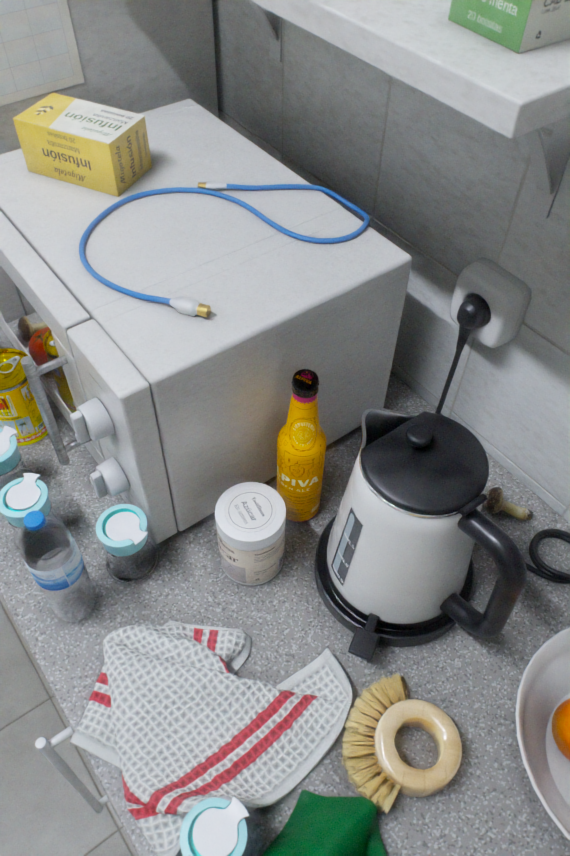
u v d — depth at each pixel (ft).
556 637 2.220
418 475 1.987
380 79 2.561
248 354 2.189
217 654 2.320
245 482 2.453
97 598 2.502
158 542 2.587
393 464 2.013
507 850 2.018
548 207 2.210
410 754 2.182
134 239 2.443
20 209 2.547
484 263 2.515
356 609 2.386
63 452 2.602
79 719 2.227
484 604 2.523
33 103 2.924
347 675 2.341
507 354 2.679
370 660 2.247
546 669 2.249
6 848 4.541
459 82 1.332
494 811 2.083
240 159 2.821
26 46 2.763
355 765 2.078
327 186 3.124
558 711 2.162
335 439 2.936
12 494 2.458
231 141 2.916
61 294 2.246
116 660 2.253
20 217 2.514
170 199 2.615
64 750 4.940
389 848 2.014
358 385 2.760
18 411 2.789
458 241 2.615
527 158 2.204
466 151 2.389
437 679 2.340
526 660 2.390
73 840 4.580
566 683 2.288
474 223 2.509
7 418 2.801
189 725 2.182
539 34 1.382
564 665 2.284
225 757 2.116
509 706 2.287
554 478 2.784
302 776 2.116
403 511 1.954
